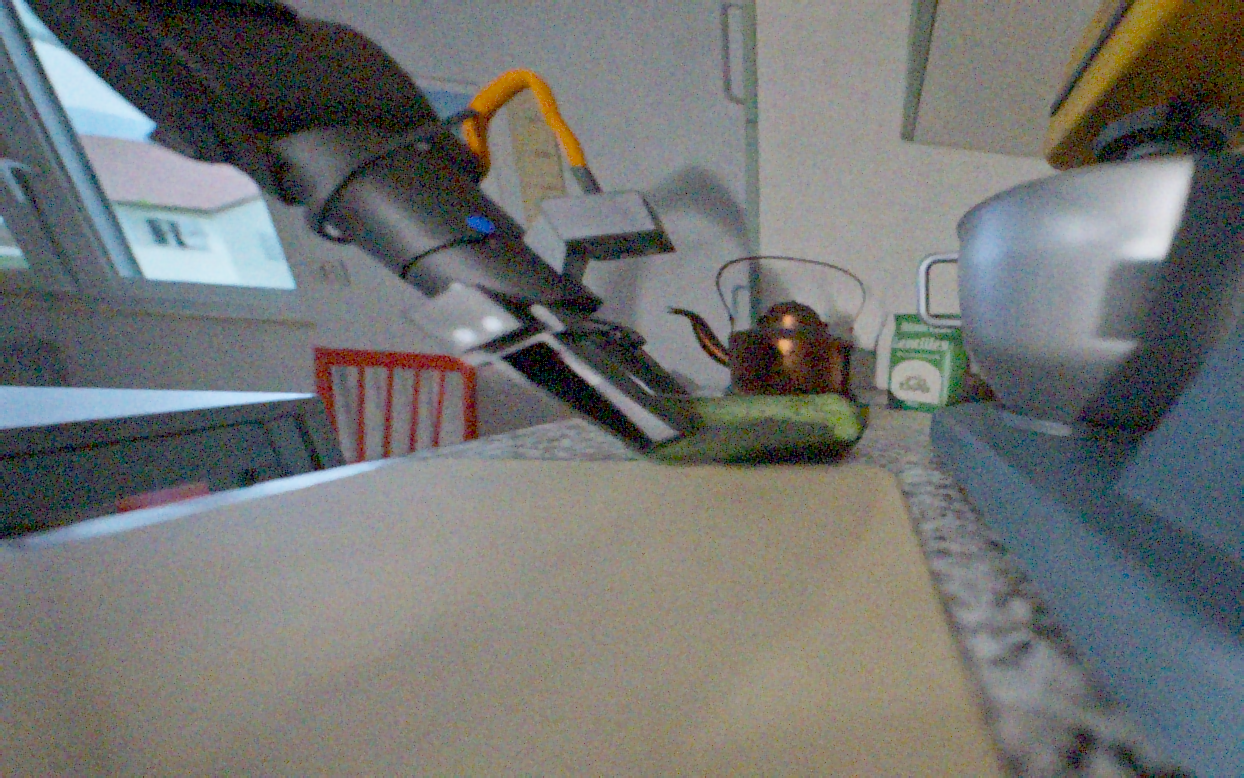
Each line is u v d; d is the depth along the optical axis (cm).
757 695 8.5
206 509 14.7
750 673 9.0
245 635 9.1
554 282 18.9
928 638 10.6
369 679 8.2
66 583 10.4
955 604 12.3
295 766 6.6
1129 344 19.1
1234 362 10.4
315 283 116.8
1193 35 16.4
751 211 70.4
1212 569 8.6
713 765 7.0
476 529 14.6
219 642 8.9
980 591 13.1
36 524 129.7
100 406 22.0
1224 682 6.2
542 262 18.9
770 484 21.5
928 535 16.9
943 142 68.5
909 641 10.4
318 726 7.2
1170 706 6.8
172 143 15.3
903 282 76.7
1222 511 9.7
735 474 22.7
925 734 7.9
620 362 24.5
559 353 18.7
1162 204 16.4
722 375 137.2
